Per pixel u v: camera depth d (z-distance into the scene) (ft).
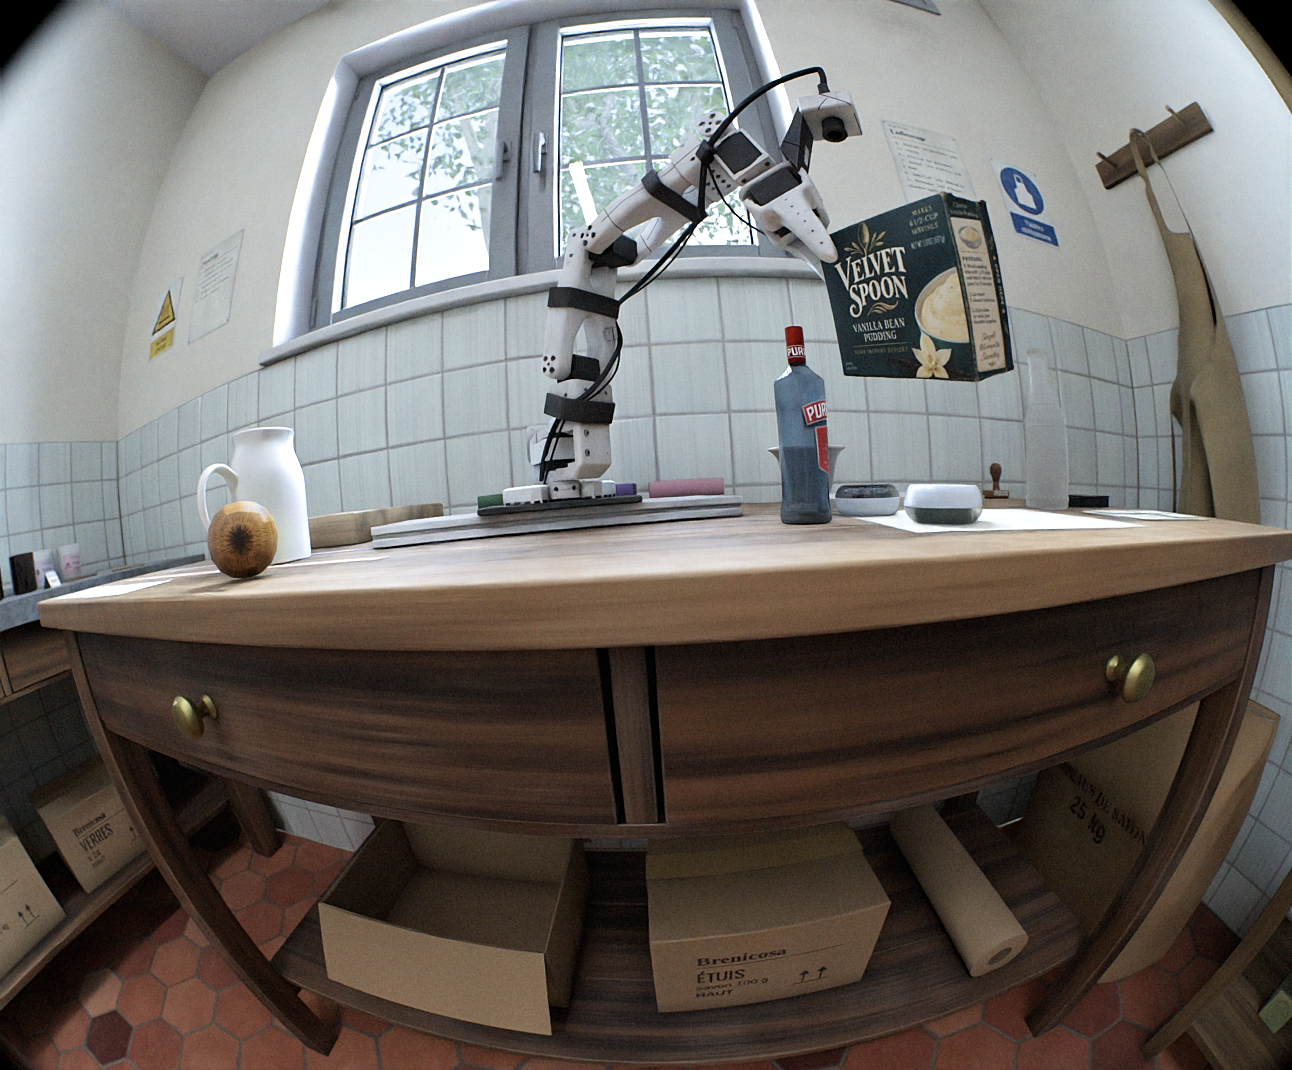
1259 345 0.907
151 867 1.660
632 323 2.459
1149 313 1.865
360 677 0.724
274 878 2.630
